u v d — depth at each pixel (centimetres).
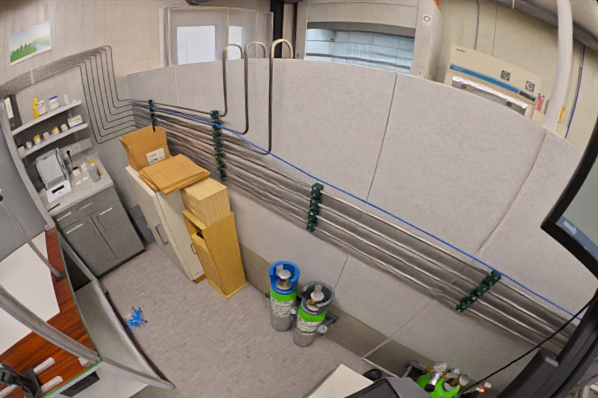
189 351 131.5
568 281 31.1
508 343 51.8
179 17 149.0
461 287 60.7
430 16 146.6
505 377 55.2
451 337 71.6
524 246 41.0
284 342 143.8
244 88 75.5
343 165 70.7
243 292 176.2
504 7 108.4
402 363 105.6
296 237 106.6
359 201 73.7
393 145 56.6
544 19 65.6
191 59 189.7
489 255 50.0
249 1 190.0
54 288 72.1
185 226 142.7
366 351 123.9
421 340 84.6
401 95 47.8
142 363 100.4
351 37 280.4
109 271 175.9
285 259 123.5
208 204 113.2
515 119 31.6
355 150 65.2
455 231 55.3
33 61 76.7
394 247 72.9
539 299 39.9
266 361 131.4
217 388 112.0
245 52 65.8
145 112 159.3
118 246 169.0
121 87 160.4
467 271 57.1
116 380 85.9
